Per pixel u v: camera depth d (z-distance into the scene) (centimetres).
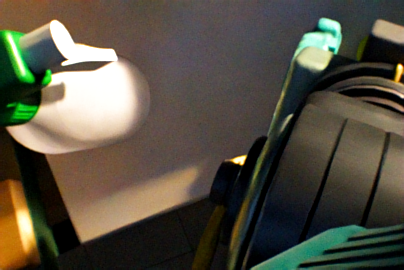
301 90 27.8
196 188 47.3
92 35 48.6
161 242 145.0
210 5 46.3
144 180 48.2
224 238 19.4
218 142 46.7
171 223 144.2
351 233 9.3
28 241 47.0
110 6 48.1
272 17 45.4
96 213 49.2
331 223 16.6
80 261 149.8
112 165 48.7
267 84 45.7
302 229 16.7
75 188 49.5
